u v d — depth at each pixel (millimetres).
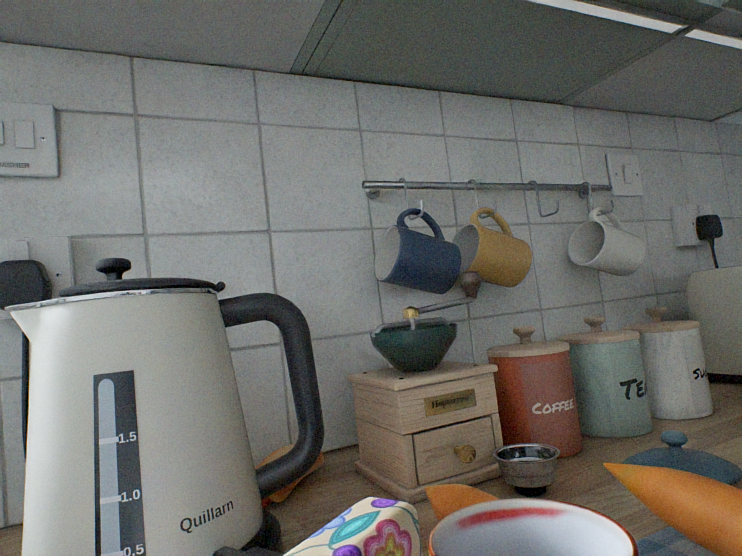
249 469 347
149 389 297
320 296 658
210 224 609
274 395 617
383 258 673
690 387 601
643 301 929
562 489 430
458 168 782
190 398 310
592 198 836
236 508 319
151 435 291
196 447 305
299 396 394
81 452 282
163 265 581
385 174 724
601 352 565
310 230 666
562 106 899
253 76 658
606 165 931
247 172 637
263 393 612
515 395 527
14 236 522
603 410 563
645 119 997
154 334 305
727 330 762
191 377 315
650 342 620
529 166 847
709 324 788
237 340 606
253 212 634
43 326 309
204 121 622
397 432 454
